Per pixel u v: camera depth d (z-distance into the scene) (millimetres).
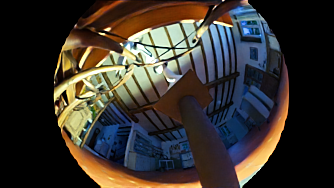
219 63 2441
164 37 1797
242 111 2806
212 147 144
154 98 2891
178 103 434
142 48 529
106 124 3583
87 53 161
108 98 1976
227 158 90
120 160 2333
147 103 2974
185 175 646
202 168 103
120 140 4356
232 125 3423
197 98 448
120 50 166
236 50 2100
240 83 2737
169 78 773
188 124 273
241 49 1749
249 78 1768
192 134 226
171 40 1788
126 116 3254
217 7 53
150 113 3300
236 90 3245
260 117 416
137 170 1149
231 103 3772
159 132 4021
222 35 1763
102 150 1294
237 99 3285
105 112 2959
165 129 4122
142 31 247
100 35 53
